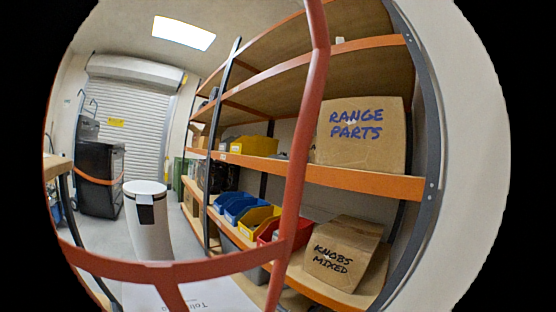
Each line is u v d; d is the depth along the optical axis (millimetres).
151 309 99
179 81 2360
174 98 2671
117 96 1595
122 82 1604
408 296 102
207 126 1633
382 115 352
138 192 575
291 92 851
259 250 150
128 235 775
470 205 53
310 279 402
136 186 627
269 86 806
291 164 186
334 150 450
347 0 369
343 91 710
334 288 338
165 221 739
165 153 2675
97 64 768
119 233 707
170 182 2781
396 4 187
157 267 70
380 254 509
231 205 911
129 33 903
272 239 651
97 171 701
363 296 264
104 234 526
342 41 440
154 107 2325
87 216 484
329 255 395
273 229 683
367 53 370
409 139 617
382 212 697
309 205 1080
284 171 503
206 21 1326
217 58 2357
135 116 2035
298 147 183
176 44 1716
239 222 735
